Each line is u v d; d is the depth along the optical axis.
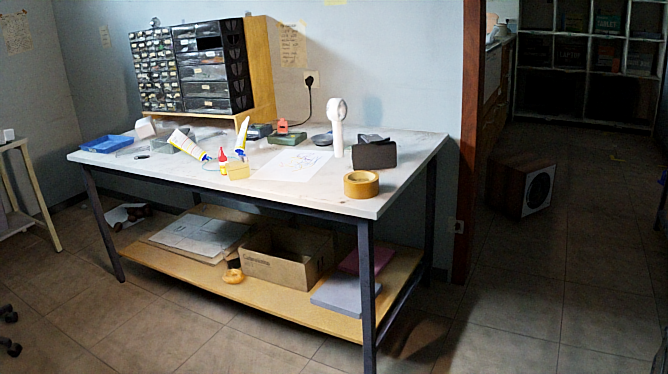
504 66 3.459
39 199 2.294
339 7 1.691
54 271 2.252
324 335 1.705
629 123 3.894
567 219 2.409
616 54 3.912
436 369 1.485
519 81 4.569
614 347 1.447
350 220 1.176
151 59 1.959
